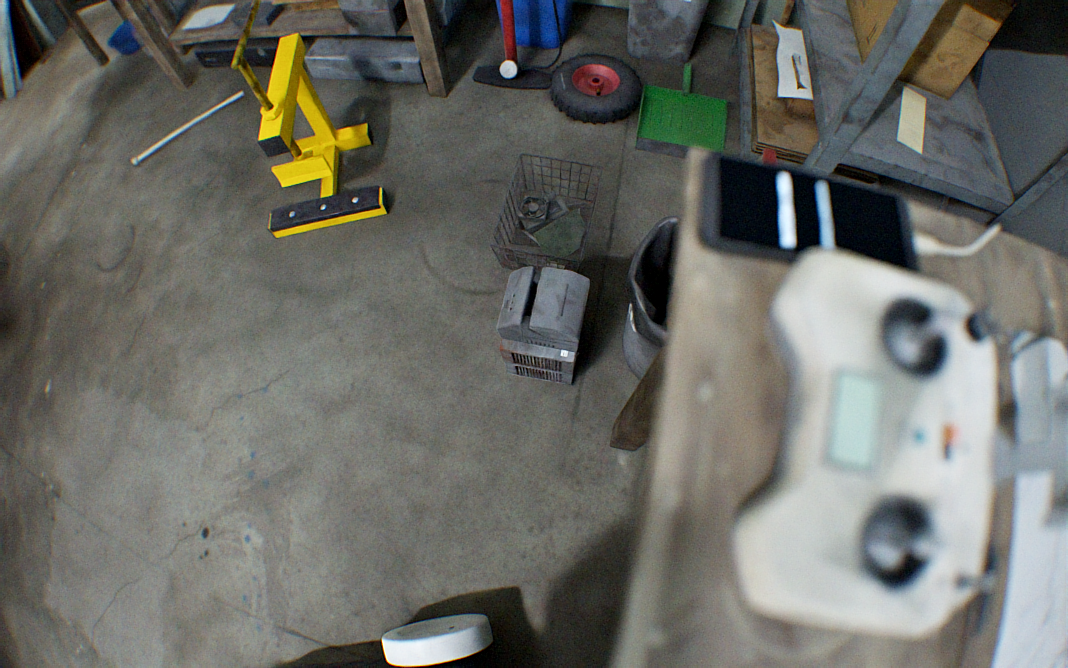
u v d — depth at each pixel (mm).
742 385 261
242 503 981
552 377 1053
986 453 196
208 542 945
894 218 290
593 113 1293
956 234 297
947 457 197
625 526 967
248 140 1372
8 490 947
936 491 192
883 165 650
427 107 1387
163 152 1382
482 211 1245
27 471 977
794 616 184
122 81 1570
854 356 218
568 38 1493
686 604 221
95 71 1637
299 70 1041
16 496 944
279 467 1014
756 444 249
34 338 1137
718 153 308
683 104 1374
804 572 183
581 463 1016
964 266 287
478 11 1561
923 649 200
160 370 1099
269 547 947
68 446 1014
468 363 1100
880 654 202
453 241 1214
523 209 1245
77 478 983
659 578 226
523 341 923
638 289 783
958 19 556
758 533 192
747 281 284
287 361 1106
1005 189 631
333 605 906
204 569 921
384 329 1132
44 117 1563
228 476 1003
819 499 194
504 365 1097
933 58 646
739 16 1471
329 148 1296
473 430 1045
